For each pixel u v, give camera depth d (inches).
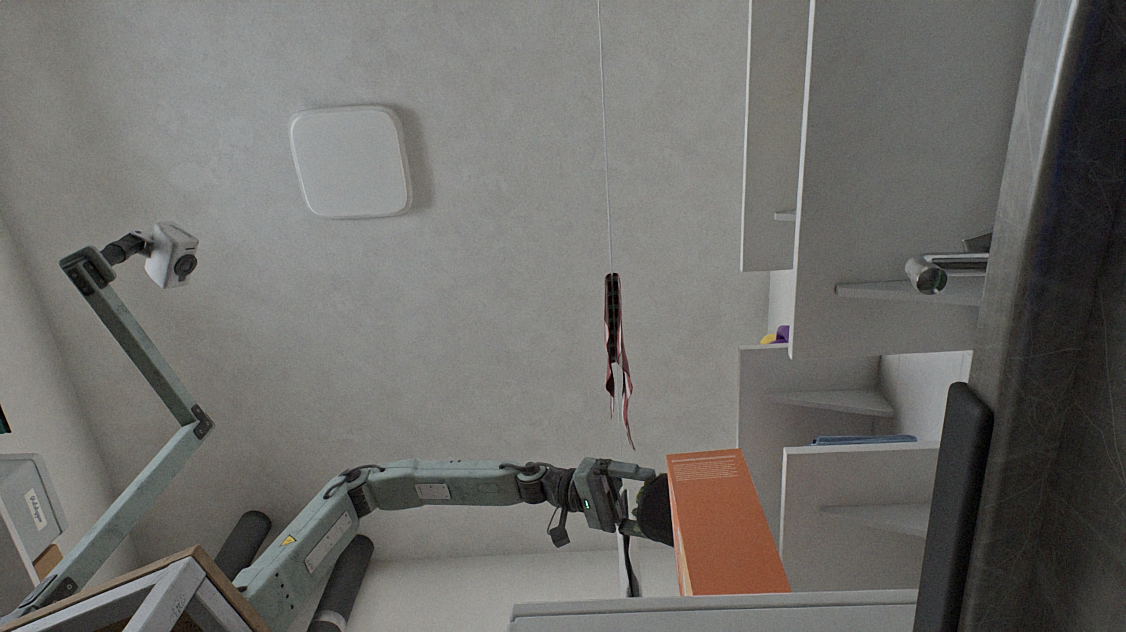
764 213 49.91
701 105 78.70
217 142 81.47
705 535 32.50
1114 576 8.55
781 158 48.40
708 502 34.42
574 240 85.06
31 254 87.27
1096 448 8.63
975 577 10.21
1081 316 8.59
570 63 77.26
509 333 90.13
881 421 54.93
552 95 78.58
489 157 81.39
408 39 76.69
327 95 79.15
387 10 75.63
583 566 101.07
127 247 47.66
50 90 79.69
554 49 76.74
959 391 9.80
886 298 37.03
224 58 77.90
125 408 95.56
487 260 86.30
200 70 78.45
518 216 84.04
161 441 97.51
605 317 53.75
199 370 93.10
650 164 81.32
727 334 89.55
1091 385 8.64
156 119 80.62
